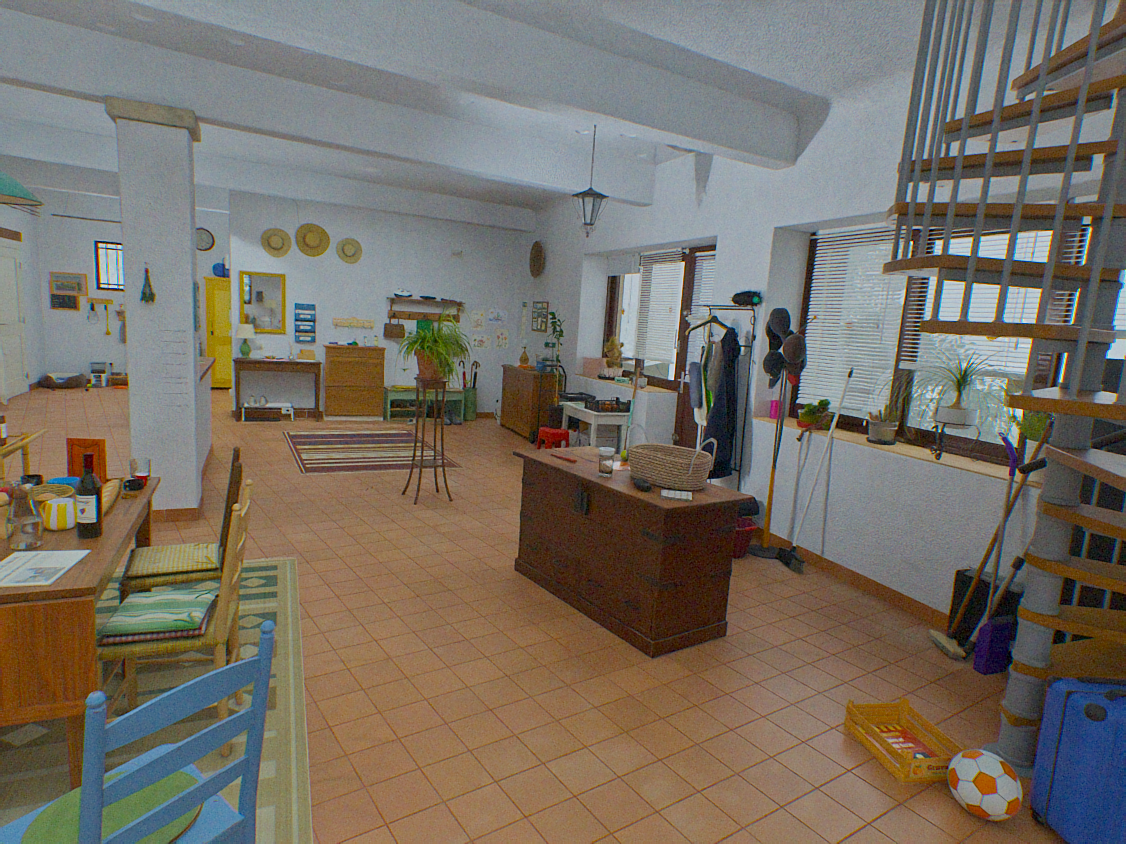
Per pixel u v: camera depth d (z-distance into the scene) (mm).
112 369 11743
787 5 3397
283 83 5012
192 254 4838
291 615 3638
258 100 4945
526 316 10383
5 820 2175
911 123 2556
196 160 7631
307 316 9522
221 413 9676
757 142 4881
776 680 3299
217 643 2430
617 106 4204
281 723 2717
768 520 5124
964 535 3905
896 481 4313
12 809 2220
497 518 5579
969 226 2554
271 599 3816
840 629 3918
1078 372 2016
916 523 4185
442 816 2281
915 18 3468
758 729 2889
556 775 2515
